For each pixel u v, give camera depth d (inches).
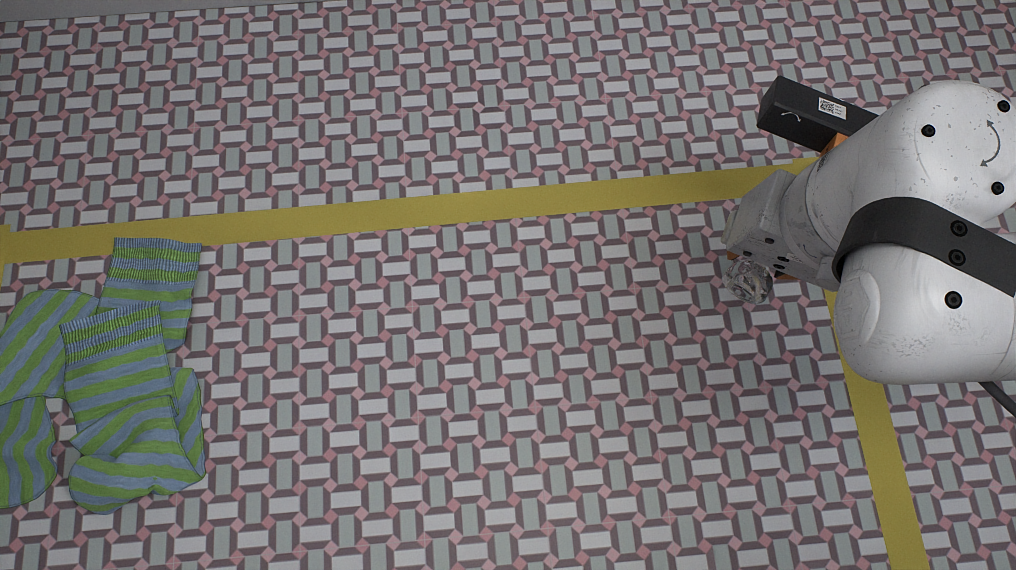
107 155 29.81
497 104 30.76
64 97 30.63
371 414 26.69
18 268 28.27
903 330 15.17
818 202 18.98
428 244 28.77
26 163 29.66
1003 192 15.67
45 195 29.23
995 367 15.59
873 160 16.64
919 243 15.25
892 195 15.97
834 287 19.92
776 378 27.28
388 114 30.56
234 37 31.64
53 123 30.24
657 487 26.01
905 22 32.29
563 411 26.80
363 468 26.09
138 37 31.58
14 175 29.49
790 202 20.43
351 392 26.93
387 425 26.57
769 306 28.14
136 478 24.66
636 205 29.39
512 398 26.93
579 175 29.78
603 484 26.02
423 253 28.65
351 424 26.57
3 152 29.80
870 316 15.61
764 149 30.25
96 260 28.41
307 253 28.60
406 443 26.38
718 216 29.29
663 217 29.25
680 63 31.50
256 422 26.55
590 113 30.68
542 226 29.07
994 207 15.73
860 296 15.91
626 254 28.74
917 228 15.35
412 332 27.66
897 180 15.97
